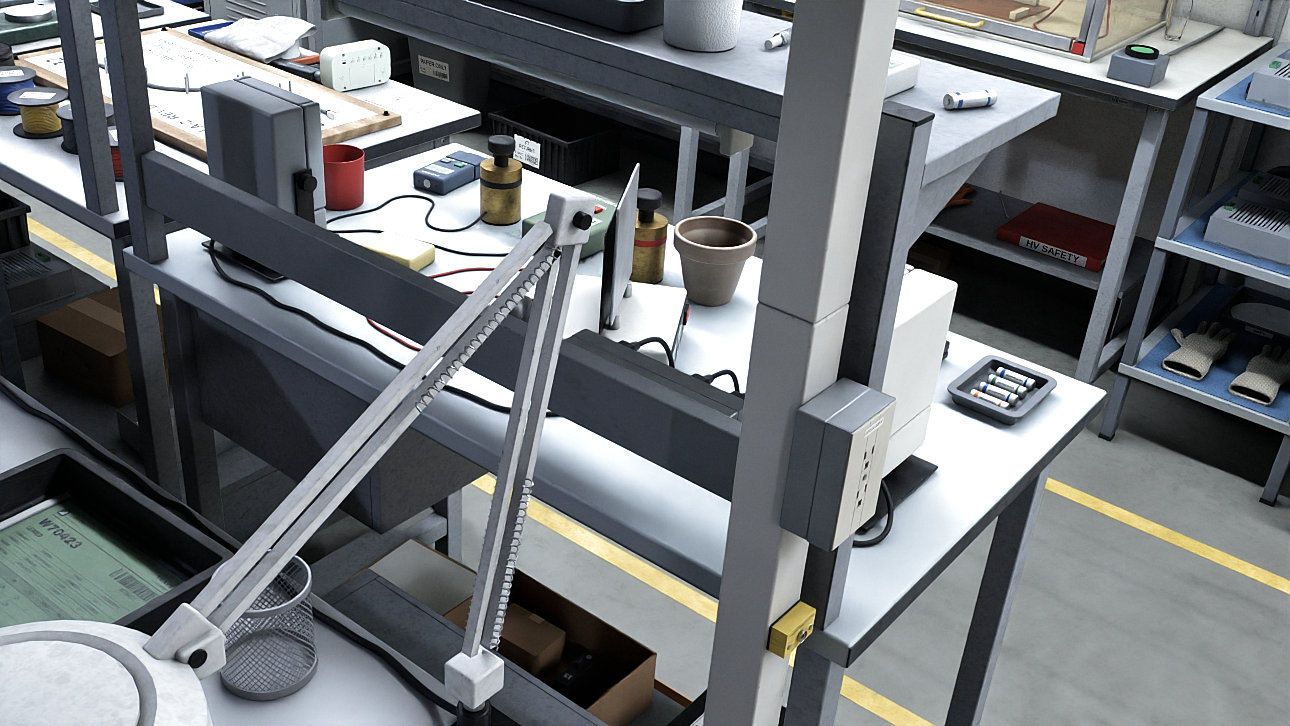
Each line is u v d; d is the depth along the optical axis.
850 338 1.068
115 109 1.682
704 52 1.224
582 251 1.860
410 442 1.714
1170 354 3.155
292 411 1.767
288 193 1.708
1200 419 3.382
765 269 1.000
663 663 2.446
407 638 1.255
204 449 1.969
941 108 1.124
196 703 0.718
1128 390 3.491
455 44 1.458
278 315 1.669
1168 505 3.024
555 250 0.900
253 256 1.607
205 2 5.023
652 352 1.530
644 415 1.264
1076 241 3.508
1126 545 2.875
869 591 1.264
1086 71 2.927
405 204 2.008
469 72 4.752
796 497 1.051
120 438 2.447
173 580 1.196
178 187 1.662
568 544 2.741
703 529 1.333
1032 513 1.692
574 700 1.993
